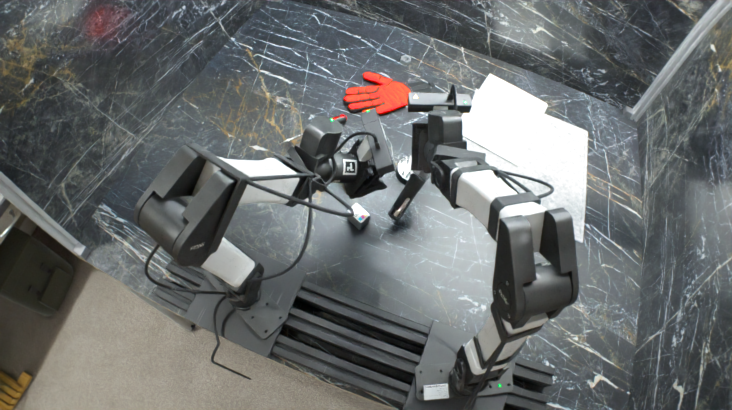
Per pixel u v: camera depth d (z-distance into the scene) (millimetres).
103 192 947
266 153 1051
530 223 464
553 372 763
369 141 715
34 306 1452
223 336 767
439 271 913
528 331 489
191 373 1548
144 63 934
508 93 1204
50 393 1414
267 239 930
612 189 1060
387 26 1349
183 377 1535
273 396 1531
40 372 1453
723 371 540
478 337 601
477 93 1193
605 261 943
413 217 980
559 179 1059
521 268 431
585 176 1071
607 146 1142
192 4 1019
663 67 1030
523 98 1199
